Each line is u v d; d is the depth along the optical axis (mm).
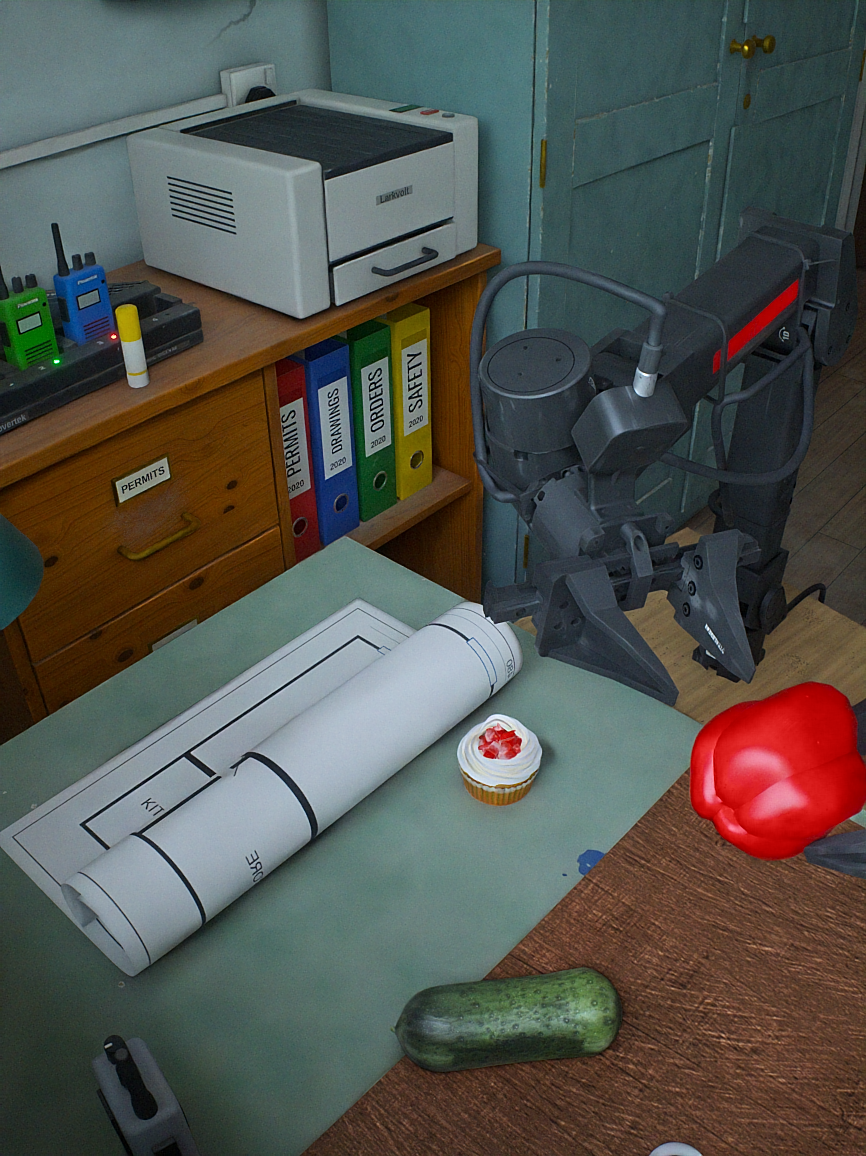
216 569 1445
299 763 794
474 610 929
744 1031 678
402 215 1410
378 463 1701
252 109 1523
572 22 1419
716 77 1768
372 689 853
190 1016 706
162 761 897
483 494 1949
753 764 437
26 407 1168
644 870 788
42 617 1256
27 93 1365
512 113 1499
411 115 1455
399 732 839
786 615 1000
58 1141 634
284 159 1283
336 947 748
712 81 1764
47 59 1363
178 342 1296
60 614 1275
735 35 1745
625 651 545
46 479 1178
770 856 452
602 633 558
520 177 1547
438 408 1802
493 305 1710
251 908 777
